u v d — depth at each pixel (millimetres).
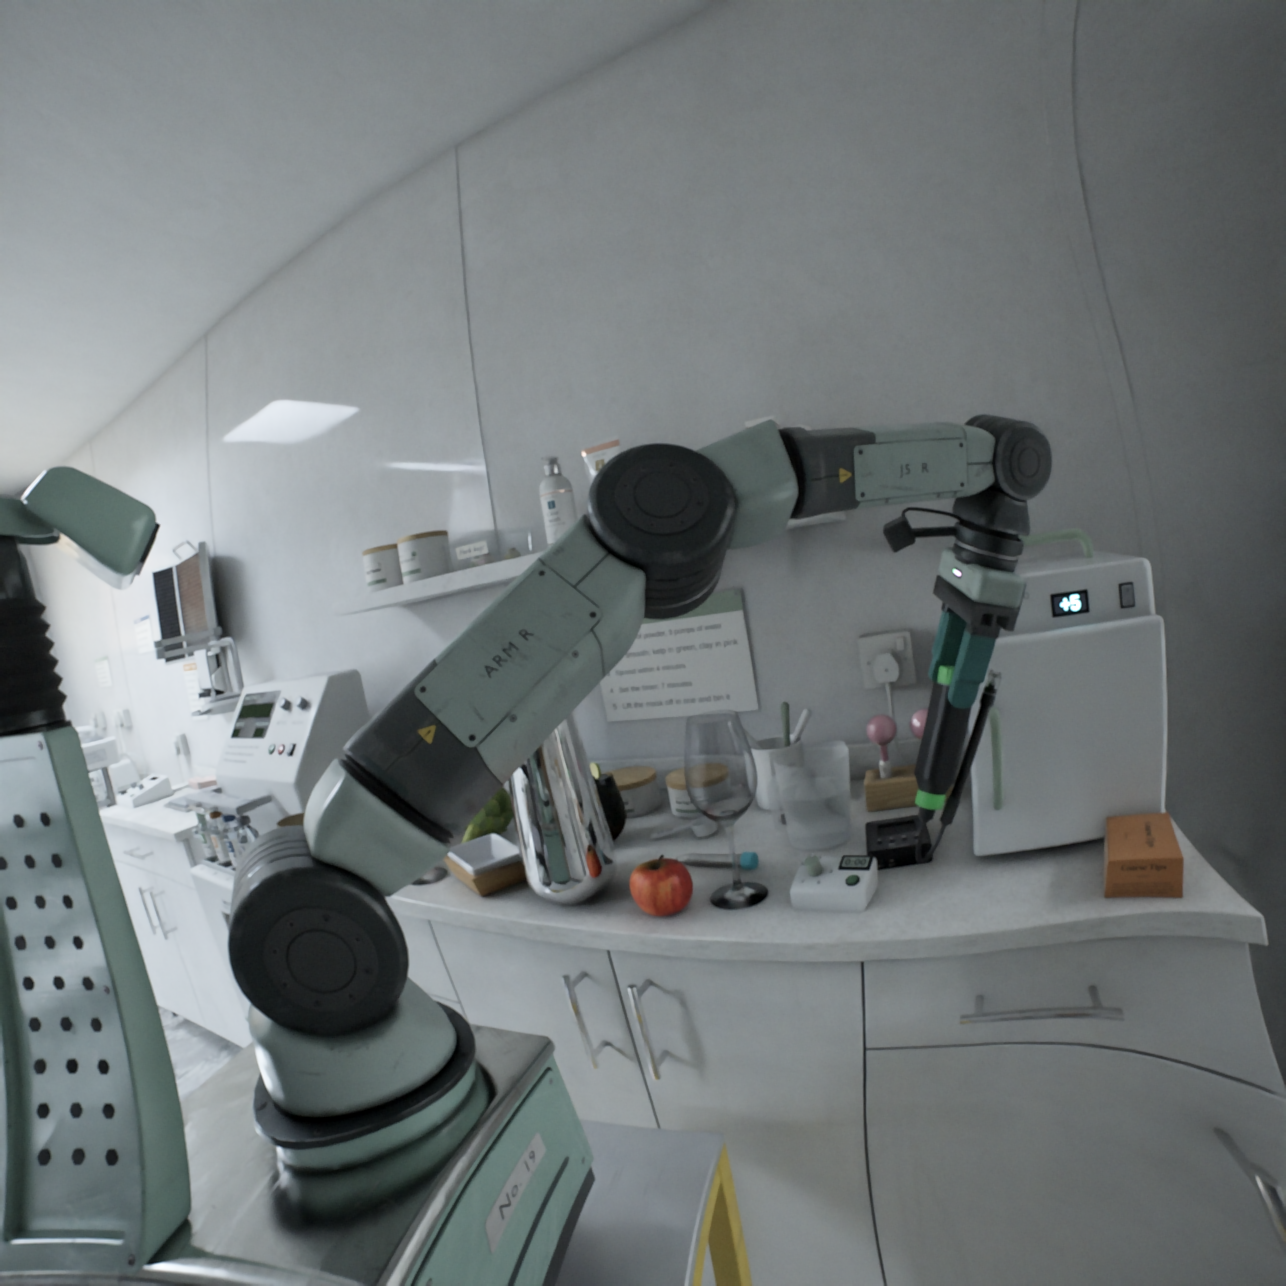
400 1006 348
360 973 326
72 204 1205
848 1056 659
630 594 430
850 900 678
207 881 1247
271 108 1046
